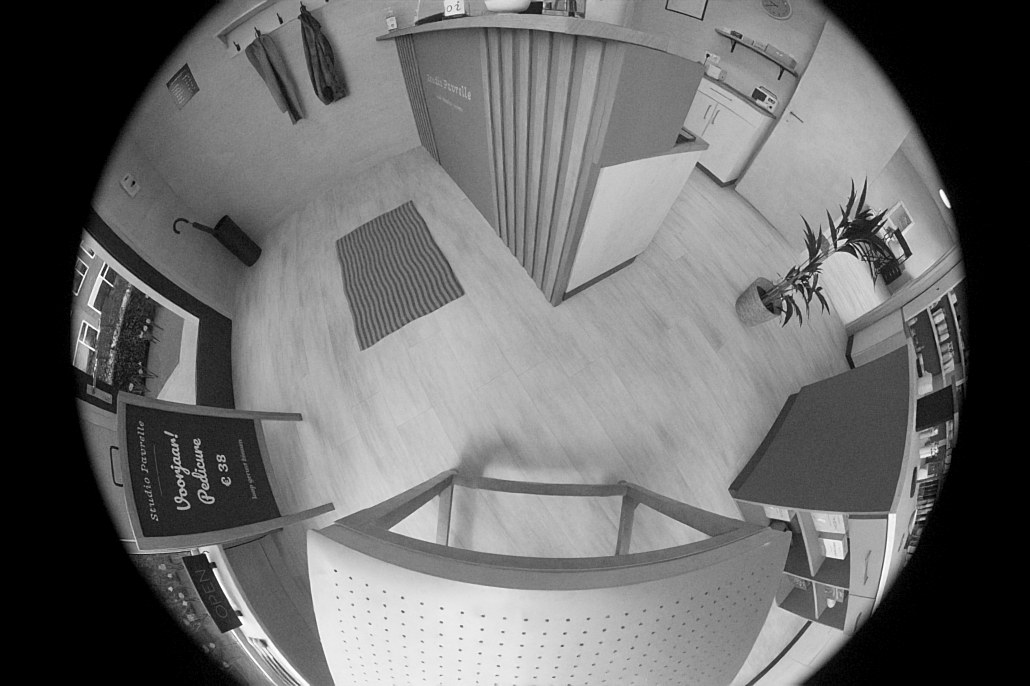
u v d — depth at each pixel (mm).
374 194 1562
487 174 1043
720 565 188
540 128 550
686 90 353
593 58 288
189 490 253
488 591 195
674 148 576
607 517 861
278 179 1240
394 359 1106
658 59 265
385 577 193
